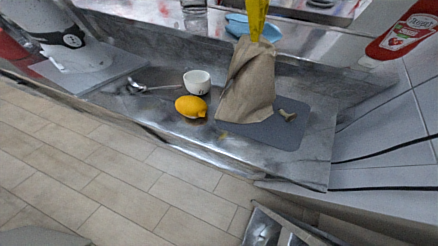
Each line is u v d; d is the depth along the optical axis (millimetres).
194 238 858
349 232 729
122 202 952
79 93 413
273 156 334
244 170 820
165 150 1182
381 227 408
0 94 1464
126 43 609
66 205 928
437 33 335
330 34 479
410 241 447
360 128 391
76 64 435
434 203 192
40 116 1328
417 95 297
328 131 383
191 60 554
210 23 490
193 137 354
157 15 512
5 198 937
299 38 451
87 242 800
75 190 982
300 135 368
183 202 967
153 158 1138
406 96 318
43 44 380
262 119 390
